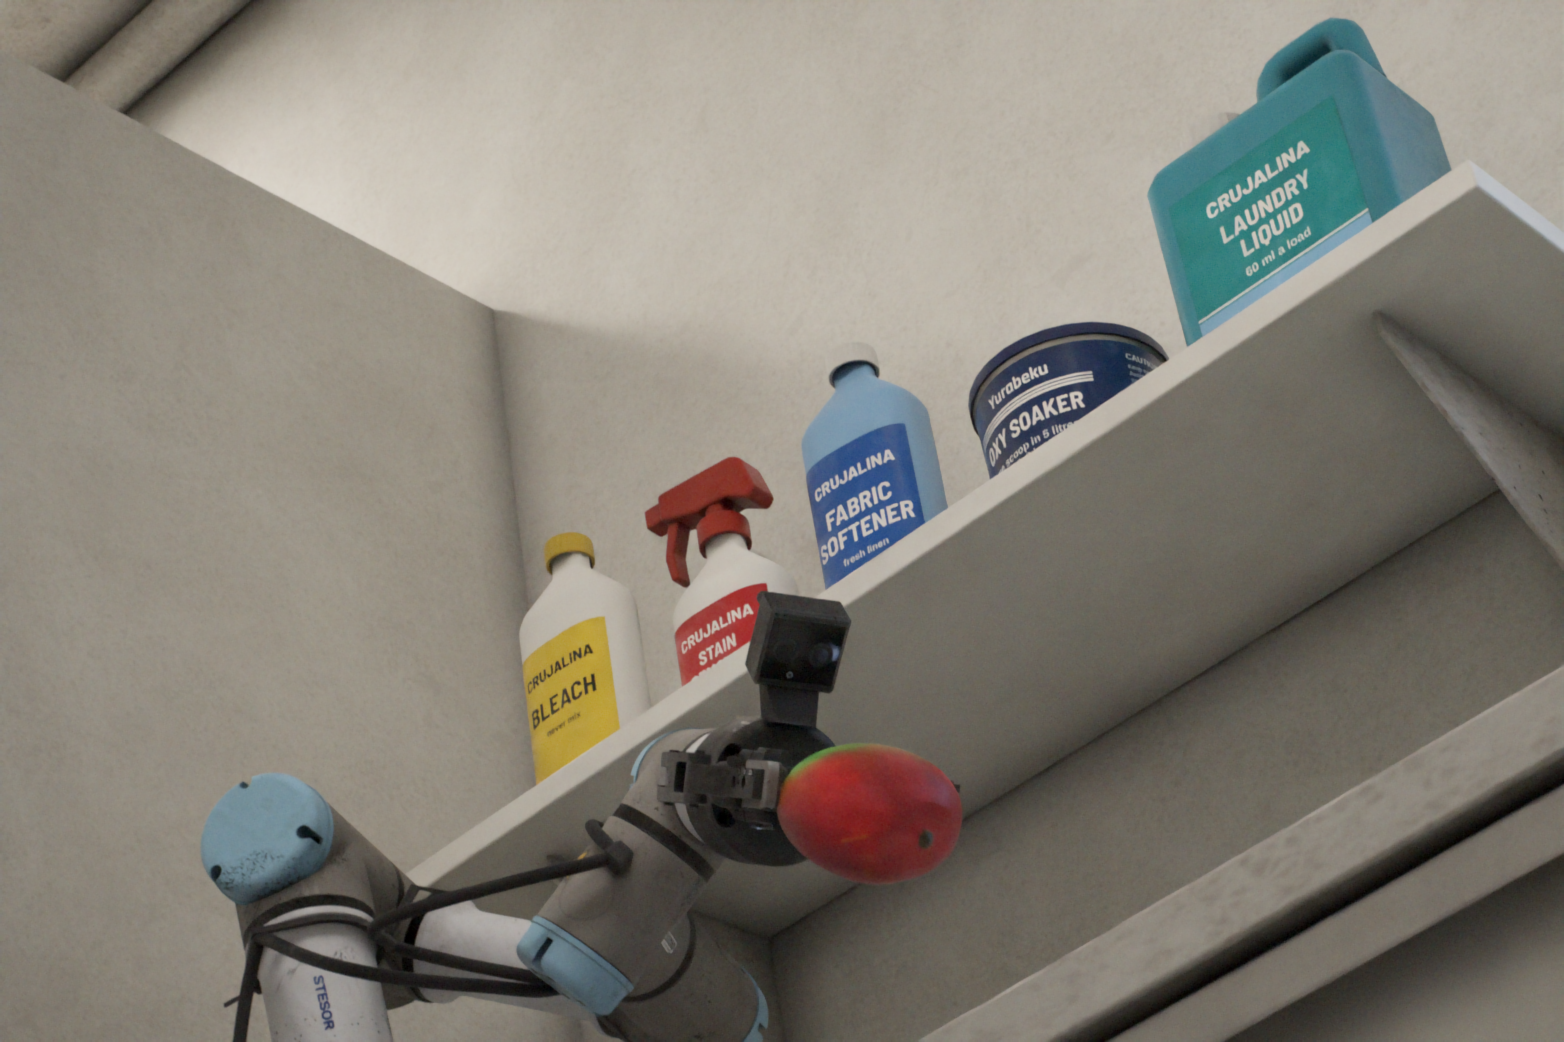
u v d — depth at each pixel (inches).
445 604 101.15
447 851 87.22
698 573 99.69
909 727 85.38
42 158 96.61
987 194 97.10
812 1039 90.44
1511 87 85.80
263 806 75.49
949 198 98.09
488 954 77.42
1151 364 83.65
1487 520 81.76
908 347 97.08
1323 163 79.42
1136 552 81.05
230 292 100.40
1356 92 79.71
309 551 97.44
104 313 95.47
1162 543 80.95
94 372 93.92
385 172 117.50
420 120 117.18
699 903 90.41
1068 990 52.94
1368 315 75.34
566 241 109.32
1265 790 83.39
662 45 109.54
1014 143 97.09
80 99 99.26
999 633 82.75
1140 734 86.60
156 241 98.84
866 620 81.29
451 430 105.65
